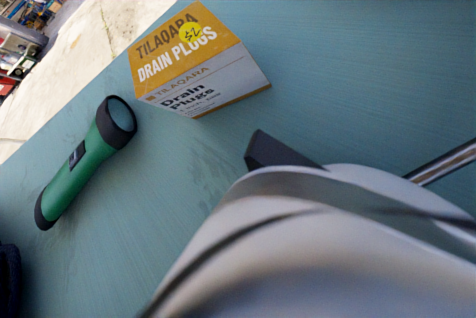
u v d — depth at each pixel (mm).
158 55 125
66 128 308
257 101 143
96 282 149
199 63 99
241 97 147
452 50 96
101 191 194
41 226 193
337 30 134
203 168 143
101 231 170
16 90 3123
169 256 127
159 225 142
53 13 5192
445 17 104
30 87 2691
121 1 2117
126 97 249
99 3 2670
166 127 184
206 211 127
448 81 92
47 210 194
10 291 172
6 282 213
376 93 105
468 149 72
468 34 96
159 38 135
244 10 197
